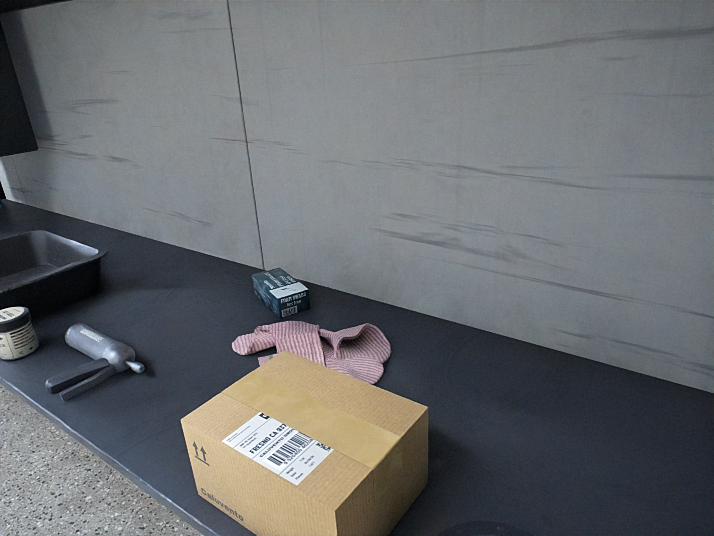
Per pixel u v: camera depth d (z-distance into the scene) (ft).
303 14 2.934
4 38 4.622
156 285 3.608
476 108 2.538
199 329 2.999
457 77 2.539
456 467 1.929
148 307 3.298
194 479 1.943
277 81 3.221
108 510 2.680
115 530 2.564
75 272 3.344
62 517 2.655
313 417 1.709
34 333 2.870
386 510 1.620
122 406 2.374
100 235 4.700
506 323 2.870
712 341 2.285
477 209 2.727
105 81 4.313
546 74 2.296
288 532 1.558
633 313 2.443
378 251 3.228
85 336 2.732
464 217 2.789
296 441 1.610
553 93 2.307
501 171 2.577
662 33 2.001
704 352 2.320
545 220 2.534
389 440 1.591
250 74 3.332
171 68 3.765
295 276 3.775
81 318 3.206
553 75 2.281
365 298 3.253
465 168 2.685
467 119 2.585
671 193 2.175
